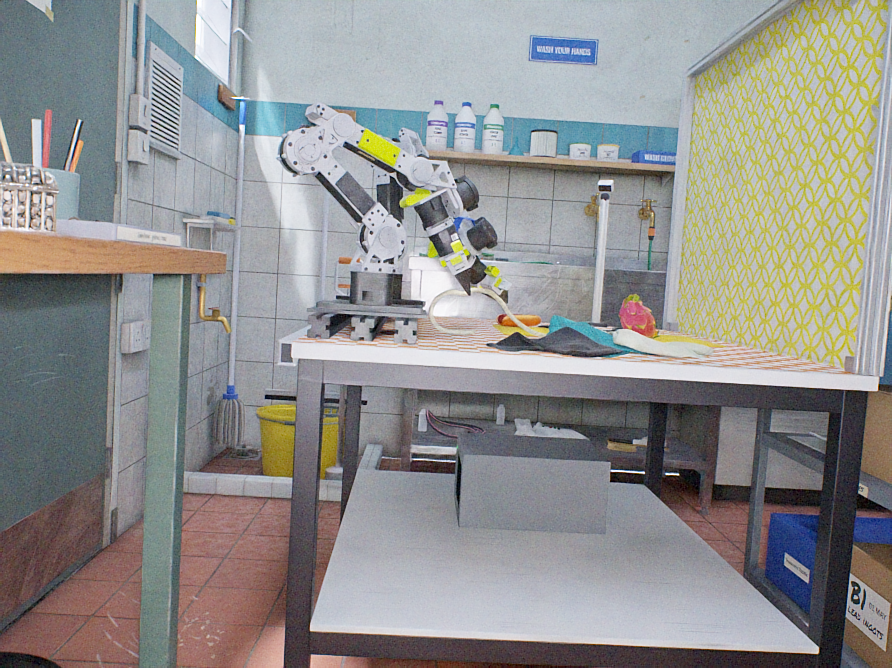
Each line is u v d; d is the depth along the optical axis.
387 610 1.378
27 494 1.753
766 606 1.499
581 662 1.325
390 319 2.028
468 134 3.262
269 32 3.350
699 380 1.288
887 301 1.288
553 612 1.412
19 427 1.701
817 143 1.547
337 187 1.479
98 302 2.064
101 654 1.616
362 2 3.345
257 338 3.440
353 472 2.303
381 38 3.356
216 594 1.941
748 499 3.118
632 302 1.766
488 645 1.318
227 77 3.233
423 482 2.240
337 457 2.889
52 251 0.572
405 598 1.433
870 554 1.488
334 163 1.473
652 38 3.368
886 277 1.285
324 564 2.182
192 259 0.904
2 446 1.637
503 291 1.884
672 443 3.198
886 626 1.400
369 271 1.519
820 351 1.489
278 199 3.399
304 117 3.376
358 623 1.320
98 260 0.652
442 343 1.407
